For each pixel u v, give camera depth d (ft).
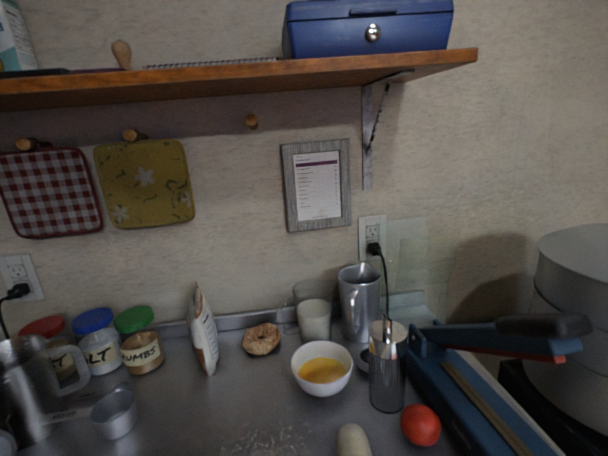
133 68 2.059
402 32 1.548
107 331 2.327
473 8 2.174
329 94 2.238
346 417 1.762
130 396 1.882
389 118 2.332
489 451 1.345
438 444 1.580
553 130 2.499
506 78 2.339
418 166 2.466
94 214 2.163
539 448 1.339
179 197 2.191
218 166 2.301
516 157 2.532
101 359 2.177
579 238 1.769
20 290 2.315
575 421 1.872
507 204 2.648
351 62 1.464
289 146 2.247
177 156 2.110
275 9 2.048
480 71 2.304
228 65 1.412
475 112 2.389
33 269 2.360
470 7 2.170
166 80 1.403
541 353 1.104
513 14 2.213
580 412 1.735
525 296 2.953
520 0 2.191
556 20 2.256
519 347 1.193
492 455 1.329
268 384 2.030
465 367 1.788
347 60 1.459
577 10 2.252
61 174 2.069
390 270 2.713
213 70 1.411
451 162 2.485
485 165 2.524
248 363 2.223
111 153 2.060
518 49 2.287
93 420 1.752
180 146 2.095
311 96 2.228
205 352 2.087
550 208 2.704
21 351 1.910
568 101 2.442
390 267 2.705
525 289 2.929
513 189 2.613
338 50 1.551
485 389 1.639
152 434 1.757
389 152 2.408
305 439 1.659
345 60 1.458
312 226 2.448
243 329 2.600
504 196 2.623
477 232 2.696
